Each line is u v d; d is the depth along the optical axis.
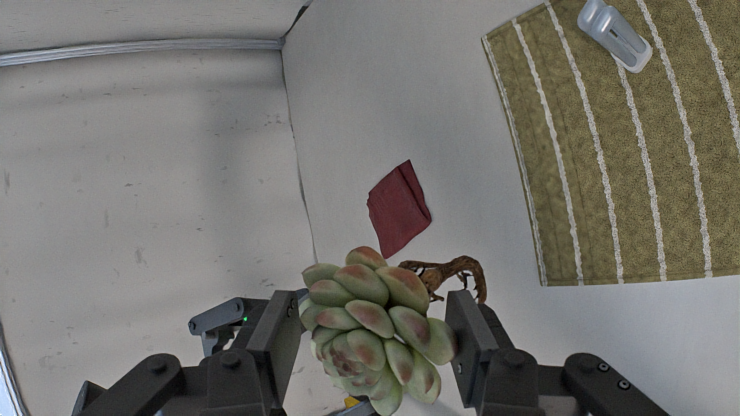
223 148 0.812
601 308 0.342
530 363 0.074
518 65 0.385
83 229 0.597
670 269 0.270
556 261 0.384
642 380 0.296
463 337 0.095
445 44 0.475
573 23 0.315
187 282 0.728
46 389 0.470
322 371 0.876
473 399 0.085
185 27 0.717
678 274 0.262
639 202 0.294
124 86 0.683
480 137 0.457
